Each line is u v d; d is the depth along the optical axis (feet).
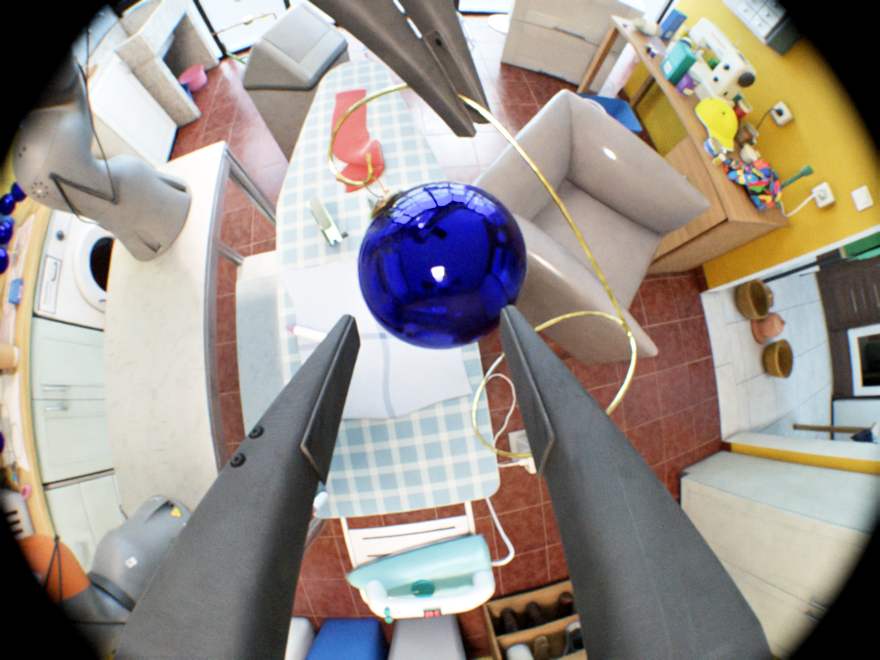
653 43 3.090
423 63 0.341
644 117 5.339
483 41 5.845
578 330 3.061
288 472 0.173
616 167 2.998
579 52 4.867
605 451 0.172
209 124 5.192
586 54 4.854
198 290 1.880
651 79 4.342
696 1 2.531
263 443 0.185
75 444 2.185
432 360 1.861
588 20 4.013
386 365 1.845
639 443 4.726
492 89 5.569
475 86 0.406
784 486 2.642
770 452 3.561
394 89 0.430
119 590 0.840
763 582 2.195
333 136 0.493
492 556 4.369
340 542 4.281
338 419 0.261
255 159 5.086
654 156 2.807
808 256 2.822
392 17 0.280
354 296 1.890
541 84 5.688
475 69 0.388
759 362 5.092
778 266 3.362
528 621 3.888
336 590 4.140
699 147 2.814
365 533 1.731
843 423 4.543
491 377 4.758
